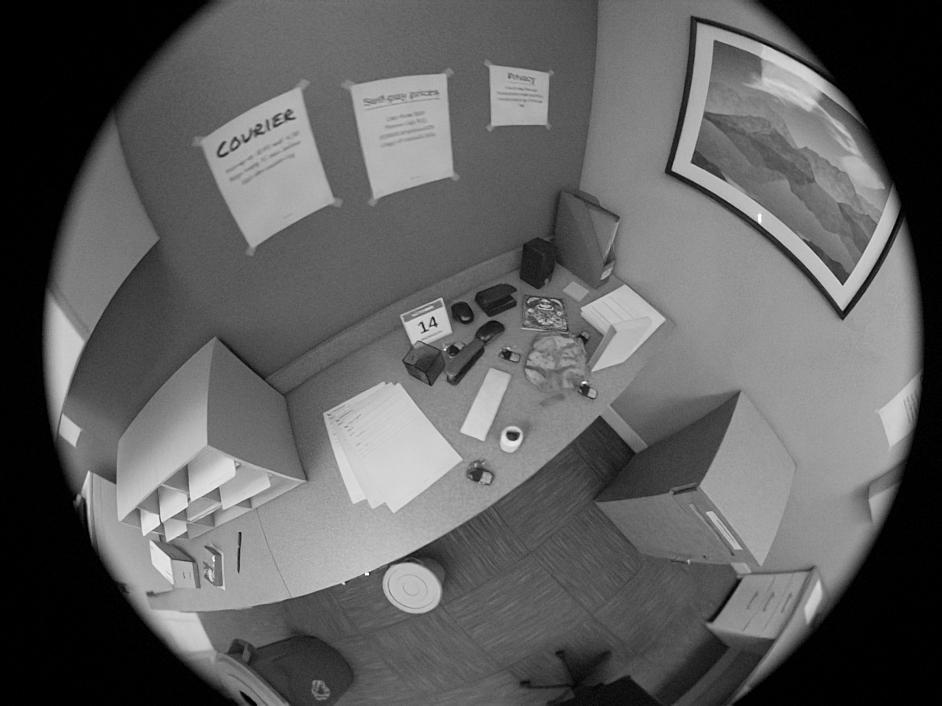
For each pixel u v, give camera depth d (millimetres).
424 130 425
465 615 795
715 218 475
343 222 480
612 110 524
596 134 639
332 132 319
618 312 791
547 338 700
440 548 1053
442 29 233
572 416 606
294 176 333
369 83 277
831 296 193
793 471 346
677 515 562
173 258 221
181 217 195
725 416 600
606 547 995
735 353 591
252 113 180
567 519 1131
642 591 763
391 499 484
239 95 133
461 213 663
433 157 490
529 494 1238
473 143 516
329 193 410
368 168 424
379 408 625
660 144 484
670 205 588
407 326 693
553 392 650
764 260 385
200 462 268
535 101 484
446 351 728
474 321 805
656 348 724
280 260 431
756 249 396
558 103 518
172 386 283
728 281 530
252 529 370
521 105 479
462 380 679
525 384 667
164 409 244
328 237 480
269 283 443
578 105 549
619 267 913
